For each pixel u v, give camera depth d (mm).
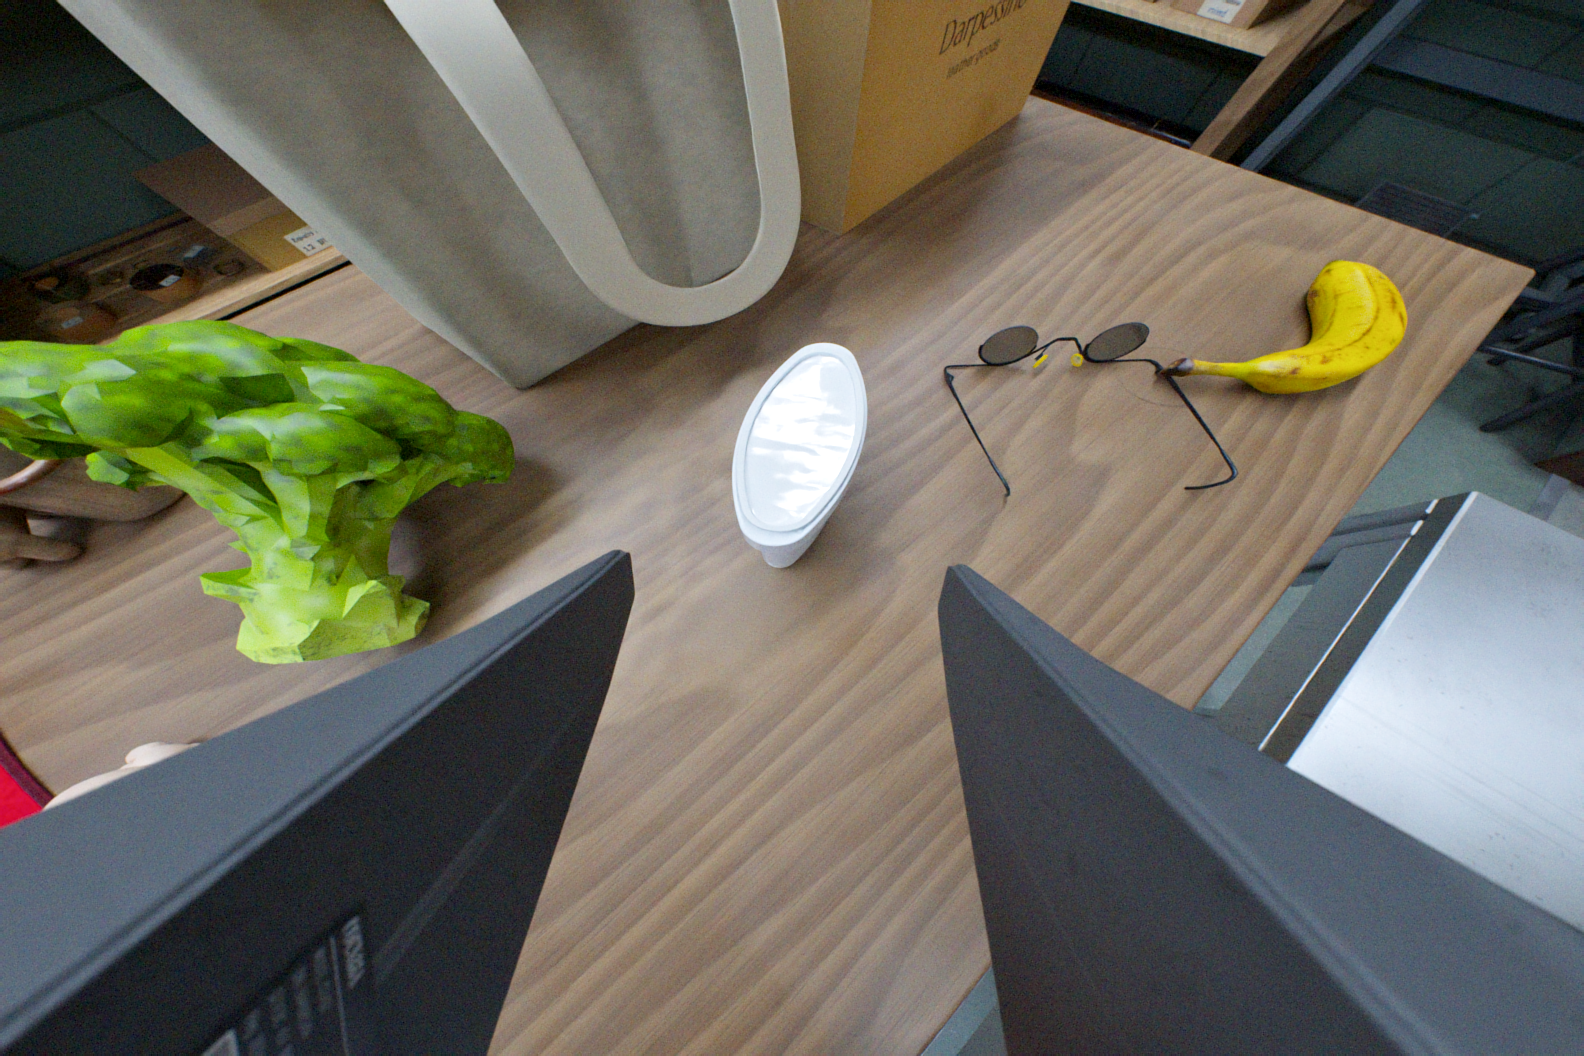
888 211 363
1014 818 50
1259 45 1103
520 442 280
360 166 171
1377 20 1224
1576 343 1053
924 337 312
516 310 256
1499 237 1393
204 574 179
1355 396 292
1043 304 324
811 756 213
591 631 63
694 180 271
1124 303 324
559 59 196
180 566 250
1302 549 252
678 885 194
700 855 198
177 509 263
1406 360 303
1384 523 291
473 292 232
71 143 989
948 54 289
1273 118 1468
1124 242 348
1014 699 51
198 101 149
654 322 254
